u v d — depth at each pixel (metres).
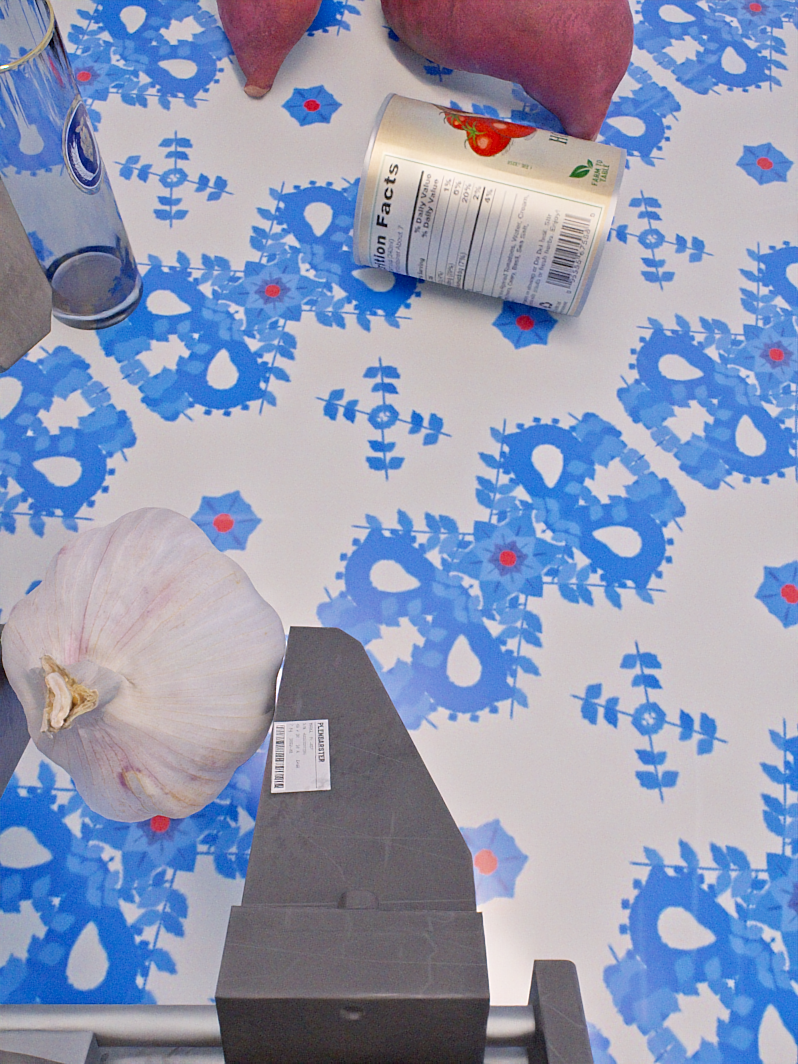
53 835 0.348
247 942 0.115
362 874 0.132
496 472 0.421
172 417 0.423
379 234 0.410
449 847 0.136
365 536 0.404
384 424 0.427
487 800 0.362
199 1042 0.117
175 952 0.335
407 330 0.449
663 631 0.395
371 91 0.512
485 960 0.113
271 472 0.414
